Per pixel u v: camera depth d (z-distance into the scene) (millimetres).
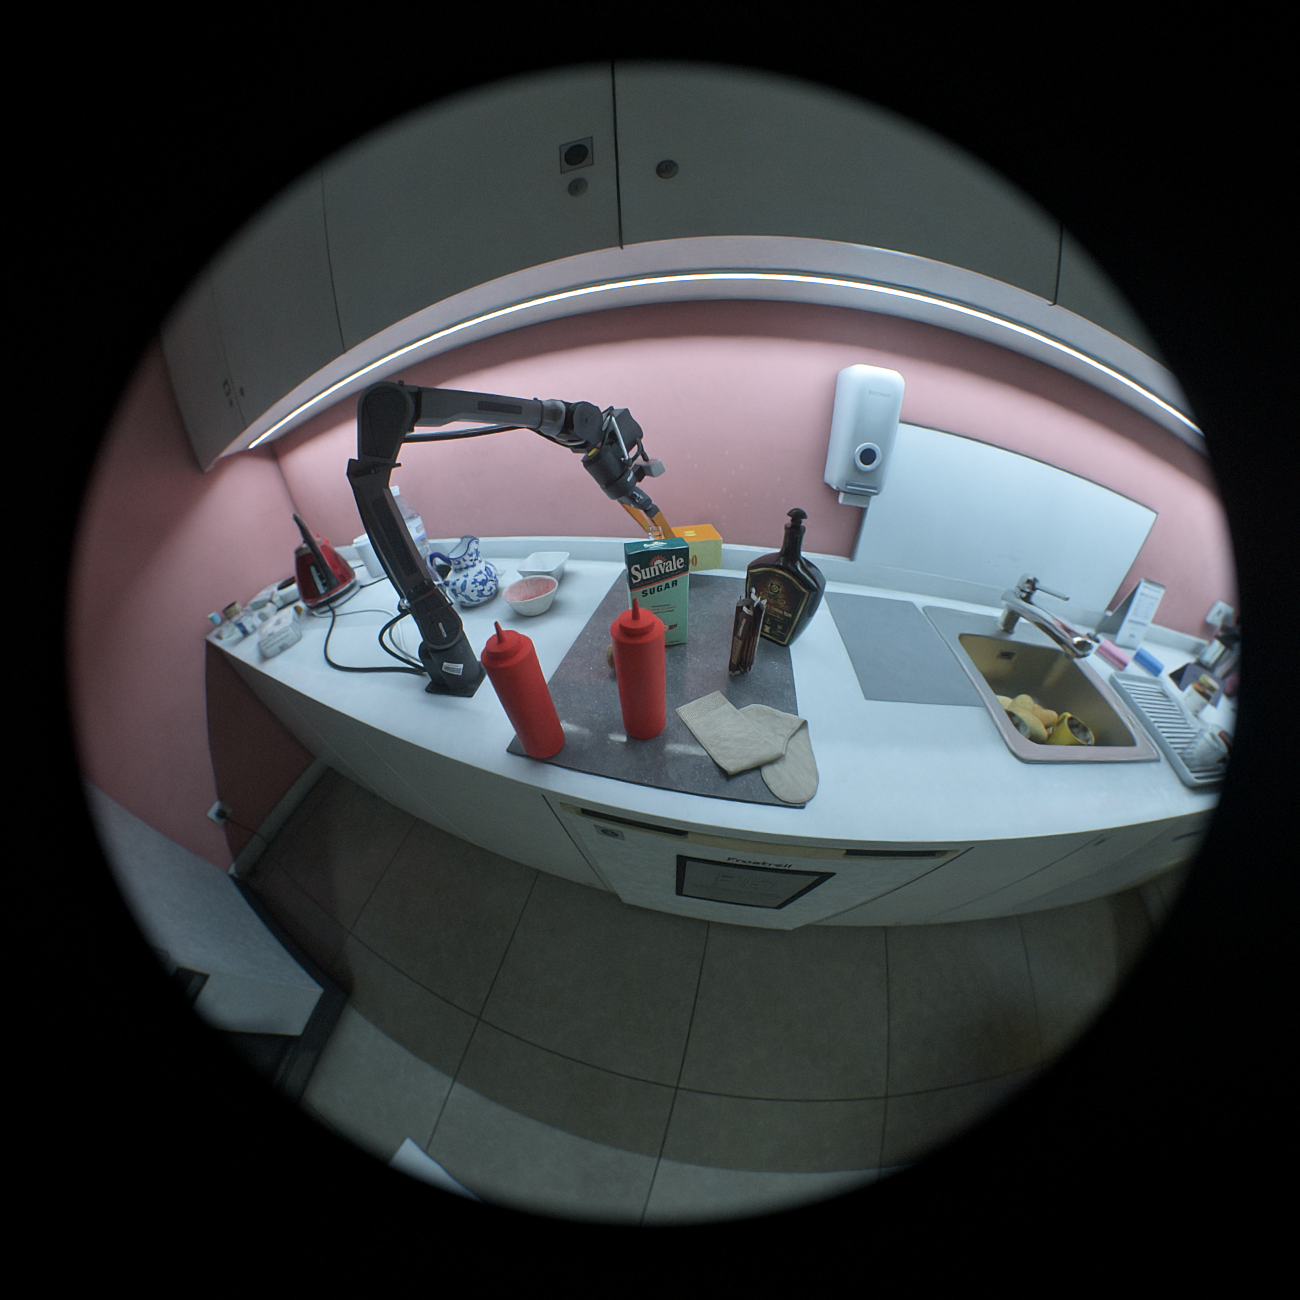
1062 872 344
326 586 726
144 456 359
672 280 353
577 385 601
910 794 320
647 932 837
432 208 195
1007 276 138
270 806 936
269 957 420
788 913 612
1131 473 318
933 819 290
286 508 959
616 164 165
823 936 771
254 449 750
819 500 643
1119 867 312
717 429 607
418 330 400
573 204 200
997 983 489
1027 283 132
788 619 506
